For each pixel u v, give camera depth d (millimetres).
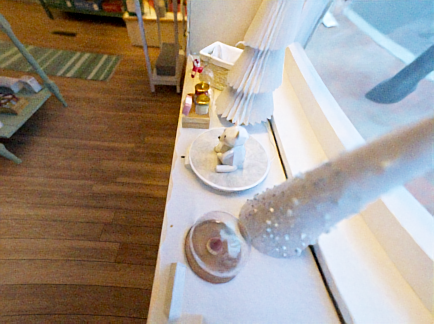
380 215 453
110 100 1905
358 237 463
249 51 563
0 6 3248
